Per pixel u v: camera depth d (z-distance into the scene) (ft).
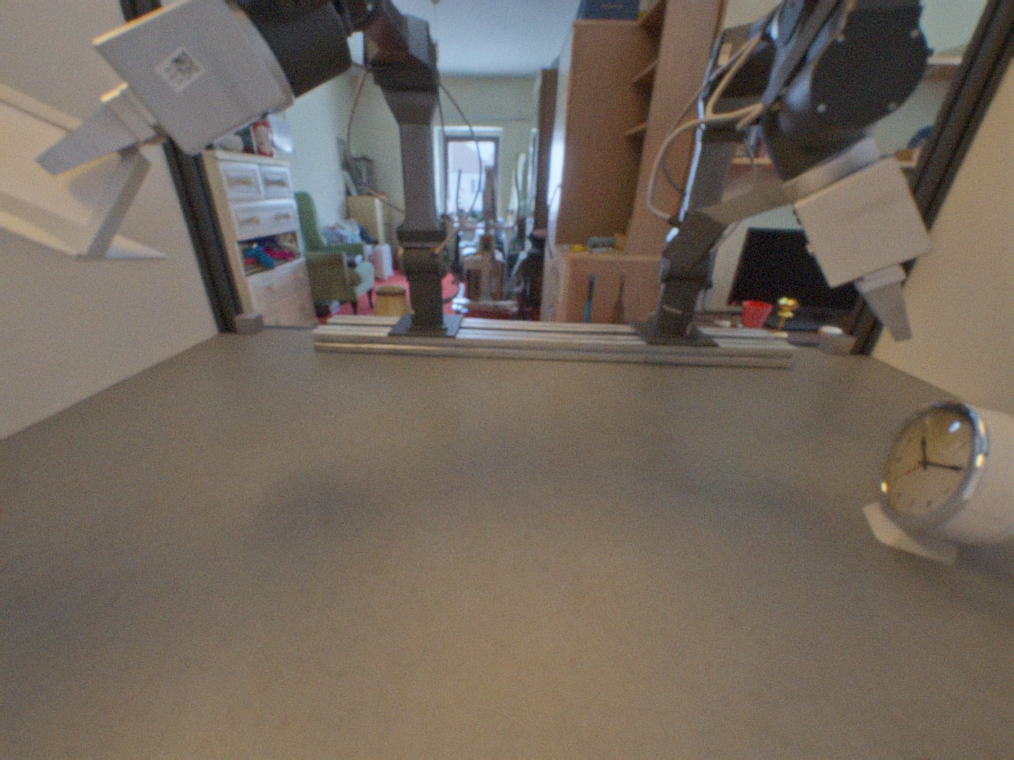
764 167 5.560
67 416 1.720
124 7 1.955
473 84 16.323
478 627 0.931
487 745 0.734
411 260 2.261
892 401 2.013
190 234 2.425
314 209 11.504
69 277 1.774
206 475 1.393
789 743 0.746
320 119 13.886
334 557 1.098
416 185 2.104
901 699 0.816
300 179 12.622
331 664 0.852
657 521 1.243
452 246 19.139
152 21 0.640
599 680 0.836
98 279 1.900
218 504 1.269
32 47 1.607
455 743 0.736
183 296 2.401
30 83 1.605
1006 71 1.921
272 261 8.226
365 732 0.748
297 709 0.778
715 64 1.606
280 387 2.008
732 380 2.199
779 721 0.777
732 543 1.171
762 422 1.799
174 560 1.078
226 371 2.165
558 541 1.164
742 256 5.605
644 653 0.886
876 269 0.877
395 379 2.120
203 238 2.432
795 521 1.256
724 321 5.649
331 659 0.861
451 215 19.317
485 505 1.290
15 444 1.532
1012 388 1.854
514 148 17.306
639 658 0.877
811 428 1.762
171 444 1.553
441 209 19.218
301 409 1.816
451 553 1.118
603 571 1.076
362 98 16.607
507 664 0.860
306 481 1.376
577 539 1.172
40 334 1.672
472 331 2.462
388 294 8.594
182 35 0.663
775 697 0.814
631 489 1.375
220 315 2.653
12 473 1.381
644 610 0.978
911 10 0.724
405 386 2.048
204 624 0.924
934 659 0.888
